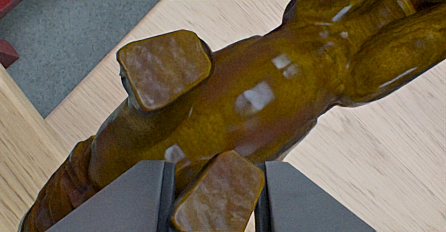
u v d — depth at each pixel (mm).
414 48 187
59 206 189
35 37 1297
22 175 526
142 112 142
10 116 528
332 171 810
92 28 1291
